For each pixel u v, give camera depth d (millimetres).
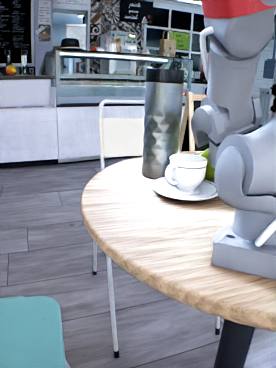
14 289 1354
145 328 1199
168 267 318
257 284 297
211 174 564
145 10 5110
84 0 5527
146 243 361
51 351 525
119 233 380
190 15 6488
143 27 6178
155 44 10892
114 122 1227
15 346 525
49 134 3064
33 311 615
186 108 2395
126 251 342
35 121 2961
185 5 6319
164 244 361
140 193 512
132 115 3450
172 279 299
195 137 530
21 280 1420
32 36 5416
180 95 536
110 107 3282
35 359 504
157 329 1198
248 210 305
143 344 1121
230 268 319
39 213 2121
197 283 295
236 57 360
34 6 5139
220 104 420
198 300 282
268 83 7034
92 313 1258
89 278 1480
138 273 320
